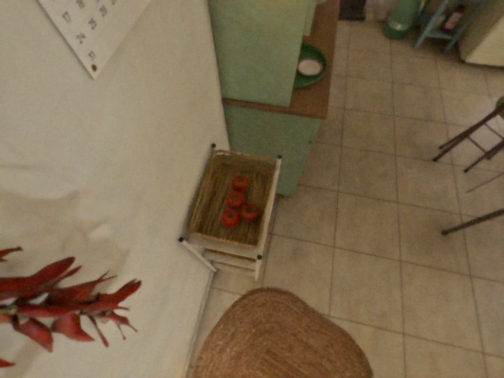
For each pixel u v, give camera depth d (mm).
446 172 1787
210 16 699
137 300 597
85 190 364
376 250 1550
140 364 690
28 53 252
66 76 299
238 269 1398
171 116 585
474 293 1430
